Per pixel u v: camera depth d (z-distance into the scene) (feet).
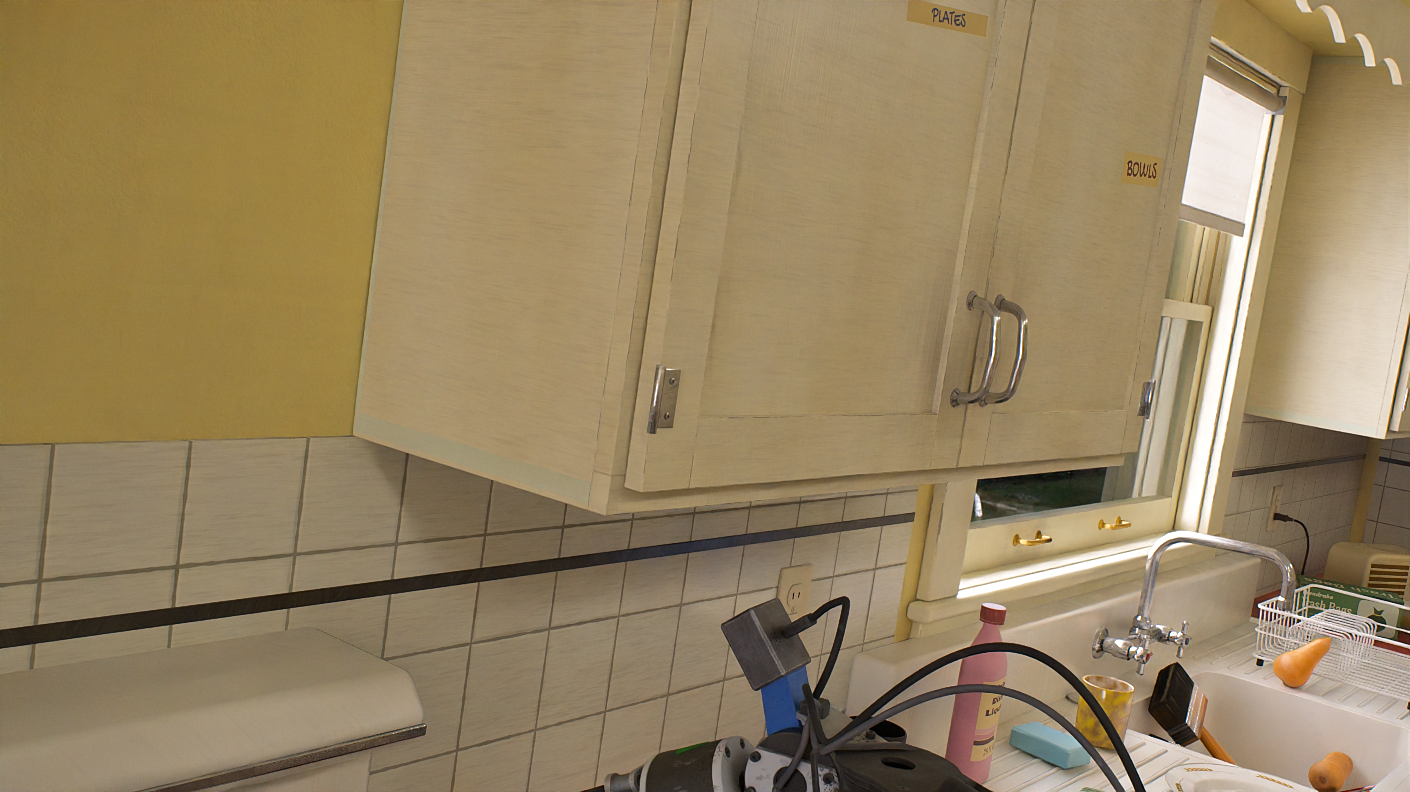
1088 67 4.863
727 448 3.552
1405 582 11.464
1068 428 5.218
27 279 3.144
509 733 4.628
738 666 5.624
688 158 3.233
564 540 4.671
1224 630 10.067
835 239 3.815
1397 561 11.391
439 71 3.709
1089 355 5.315
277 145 3.583
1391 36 7.988
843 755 2.336
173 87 3.335
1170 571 9.410
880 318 4.073
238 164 3.506
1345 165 9.856
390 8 3.780
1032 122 4.548
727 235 3.438
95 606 3.386
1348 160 9.844
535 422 3.475
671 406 3.337
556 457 3.429
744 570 5.536
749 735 5.779
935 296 4.304
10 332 3.135
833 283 3.846
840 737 2.305
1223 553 10.461
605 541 4.838
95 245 3.253
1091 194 5.070
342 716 3.441
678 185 3.250
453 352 3.665
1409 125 9.603
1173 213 5.660
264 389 3.682
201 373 3.528
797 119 3.580
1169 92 5.472
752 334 3.593
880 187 3.947
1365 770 8.340
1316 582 10.609
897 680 6.244
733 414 3.590
